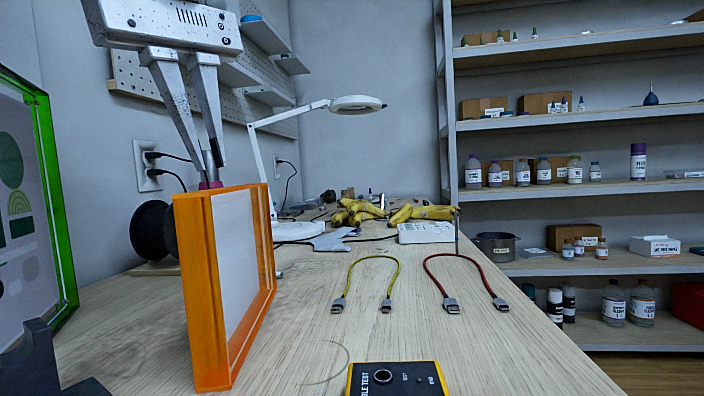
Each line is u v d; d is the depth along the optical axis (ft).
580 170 4.601
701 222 5.105
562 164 4.997
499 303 1.144
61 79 1.685
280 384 0.812
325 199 5.450
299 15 5.669
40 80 1.557
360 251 2.096
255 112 3.911
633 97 5.064
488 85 5.350
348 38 5.591
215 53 1.097
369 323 1.106
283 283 1.573
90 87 1.849
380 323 1.101
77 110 1.765
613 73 5.070
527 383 0.755
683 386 4.043
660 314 5.157
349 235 2.580
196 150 1.009
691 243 5.157
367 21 5.518
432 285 1.419
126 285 1.694
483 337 0.969
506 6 5.115
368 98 2.679
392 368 0.717
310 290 1.455
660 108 4.121
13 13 1.453
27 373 0.619
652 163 5.121
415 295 1.321
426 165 5.625
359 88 5.652
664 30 4.025
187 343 1.047
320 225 2.810
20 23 1.480
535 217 5.457
